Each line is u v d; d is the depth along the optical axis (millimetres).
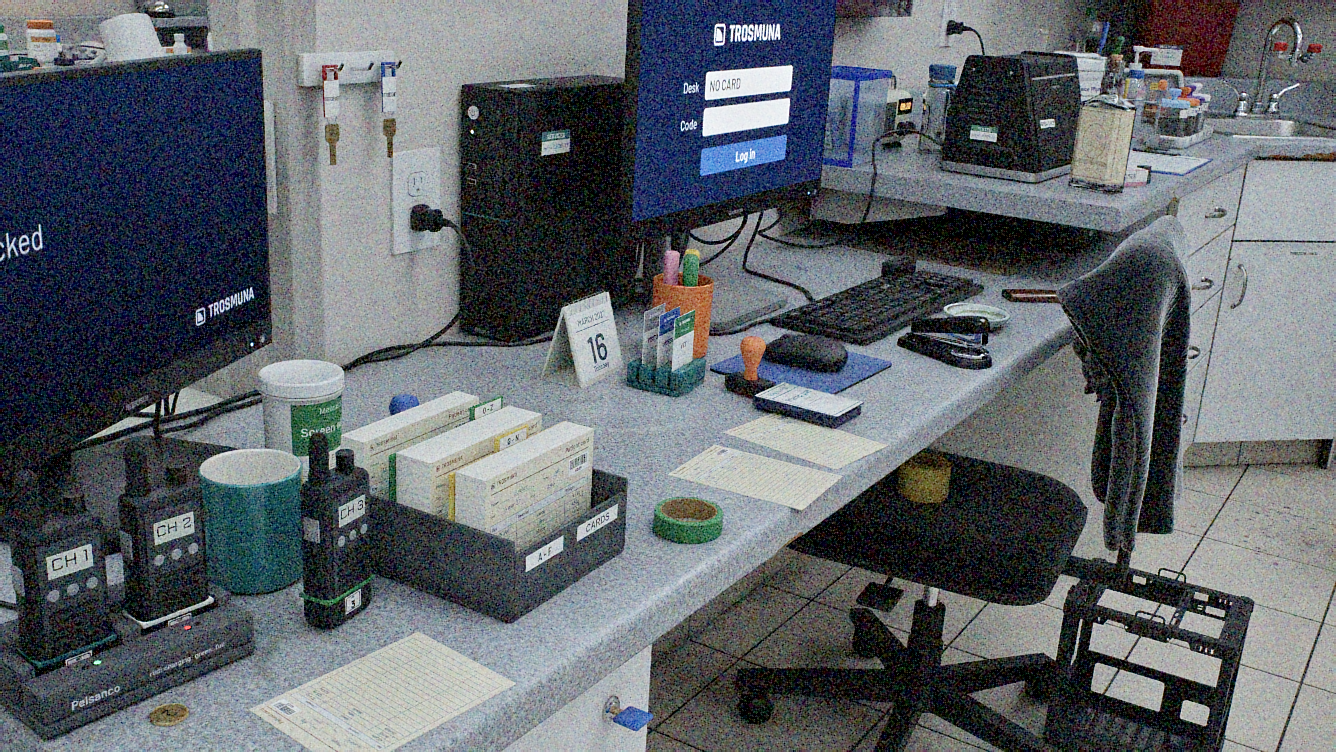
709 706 2294
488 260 1690
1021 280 2238
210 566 1025
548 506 1074
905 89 2839
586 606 1038
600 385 1570
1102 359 1683
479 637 982
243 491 992
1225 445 3573
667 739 2191
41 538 823
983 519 1994
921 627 2147
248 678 911
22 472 818
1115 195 2228
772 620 2607
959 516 2003
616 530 1116
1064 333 1963
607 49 1903
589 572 1091
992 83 2299
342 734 852
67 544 837
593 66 1883
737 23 1775
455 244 1712
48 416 1043
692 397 1546
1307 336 3389
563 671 956
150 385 1176
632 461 1340
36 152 991
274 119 1444
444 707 888
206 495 1004
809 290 2085
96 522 851
